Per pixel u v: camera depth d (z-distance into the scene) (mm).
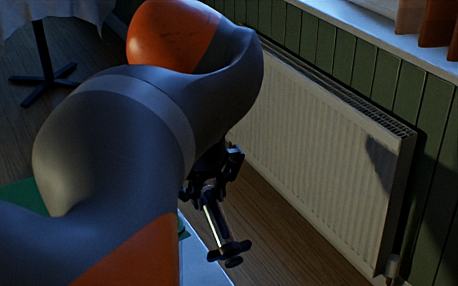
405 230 1736
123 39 3972
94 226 338
